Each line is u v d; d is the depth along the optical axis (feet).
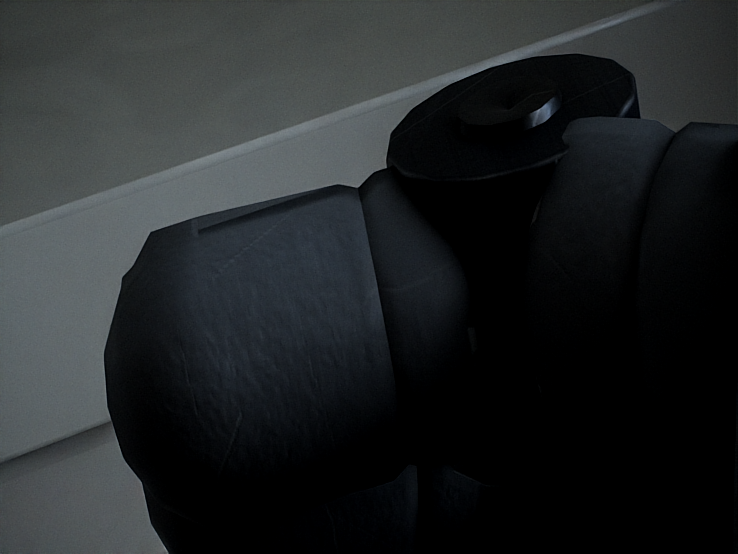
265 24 1.039
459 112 0.327
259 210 0.323
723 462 0.295
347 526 0.371
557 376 0.307
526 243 0.311
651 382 0.295
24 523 0.961
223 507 0.322
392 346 0.315
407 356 0.314
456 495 0.372
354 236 0.317
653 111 1.013
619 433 0.305
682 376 0.291
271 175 0.941
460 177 0.311
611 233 0.297
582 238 0.301
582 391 0.305
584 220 0.301
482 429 0.324
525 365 0.317
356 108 0.951
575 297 0.301
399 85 0.962
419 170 0.317
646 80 1.007
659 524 0.353
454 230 0.314
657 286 0.292
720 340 0.285
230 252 0.318
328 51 1.003
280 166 0.941
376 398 0.315
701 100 1.023
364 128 0.953
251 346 0.313
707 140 0.295
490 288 0.314
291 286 0.314
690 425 0.294
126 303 0.324
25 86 1.016
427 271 0.314
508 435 0.322
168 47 1.032
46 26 1.073
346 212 0.319
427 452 0.323
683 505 0.350
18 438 0.926
